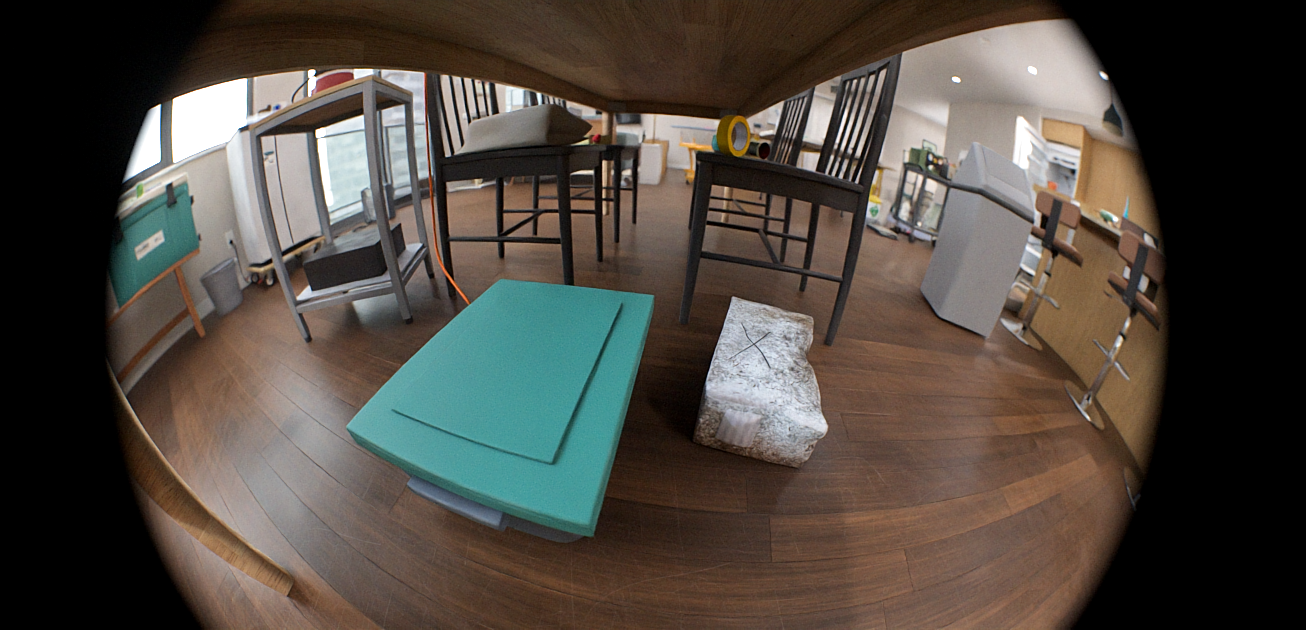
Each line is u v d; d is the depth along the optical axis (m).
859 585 0.284
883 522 0.366
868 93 4.294
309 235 1.238
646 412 0.599
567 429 0.334
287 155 0.902
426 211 2.243
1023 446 0.401
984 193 0.689
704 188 0.681
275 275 1.162
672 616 0.287
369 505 0.347
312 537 0.255
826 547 0.351
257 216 0.822
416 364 0.400
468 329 0.479
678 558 0.359
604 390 0.391
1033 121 1.182
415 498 0.384
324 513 0.300
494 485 0.264
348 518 0.313
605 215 1.946
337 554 0.254
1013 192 0.605
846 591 0.282
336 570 0.232
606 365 0.432
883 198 2.685
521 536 0.370
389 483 0.393
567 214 0.773
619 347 0.469
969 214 0.803
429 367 0.393
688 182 3.626
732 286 1.115
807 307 1.014
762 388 0.488
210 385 0.386
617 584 0.324
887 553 0.316
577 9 0.365
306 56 0.158
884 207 2.695
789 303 1.030
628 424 0.571
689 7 0.347
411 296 0.951
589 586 0.319
